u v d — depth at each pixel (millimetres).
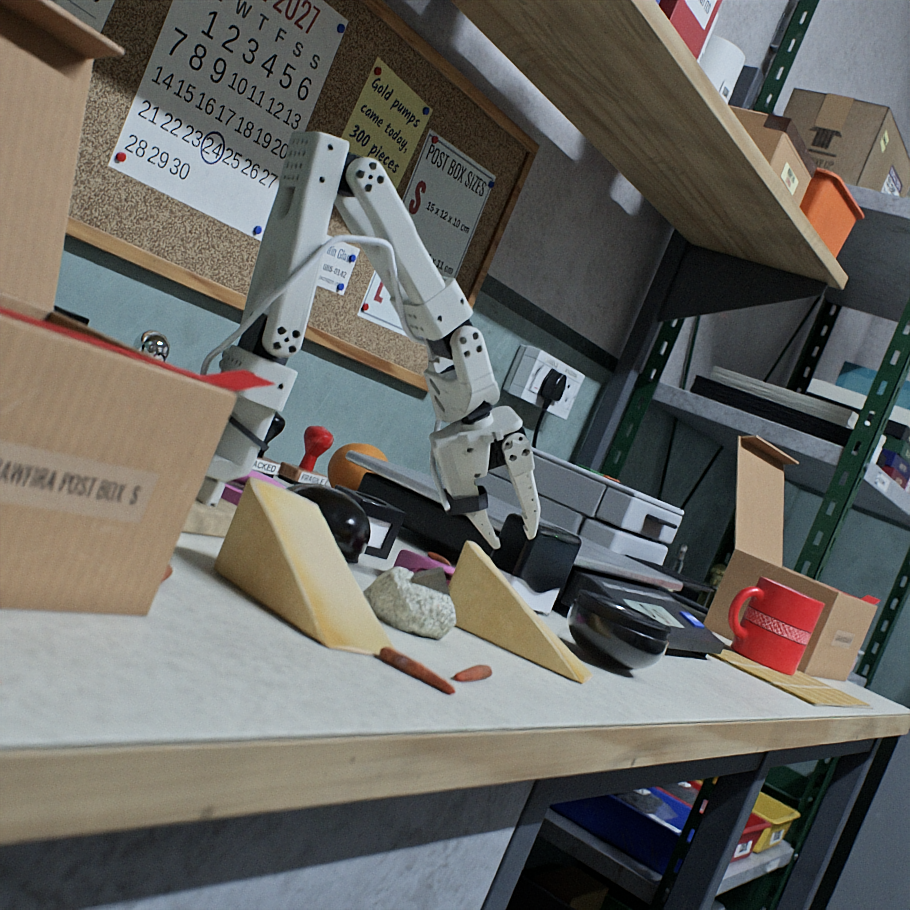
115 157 1050
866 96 2479
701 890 1177
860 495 2231
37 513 447
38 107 563
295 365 1350
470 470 852
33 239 564
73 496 458
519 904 1851
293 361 1345
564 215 1697
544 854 2509
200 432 508
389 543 992
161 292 1158
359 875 587
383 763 511
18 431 425
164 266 1130
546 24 1221
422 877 644
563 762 676
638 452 2183
